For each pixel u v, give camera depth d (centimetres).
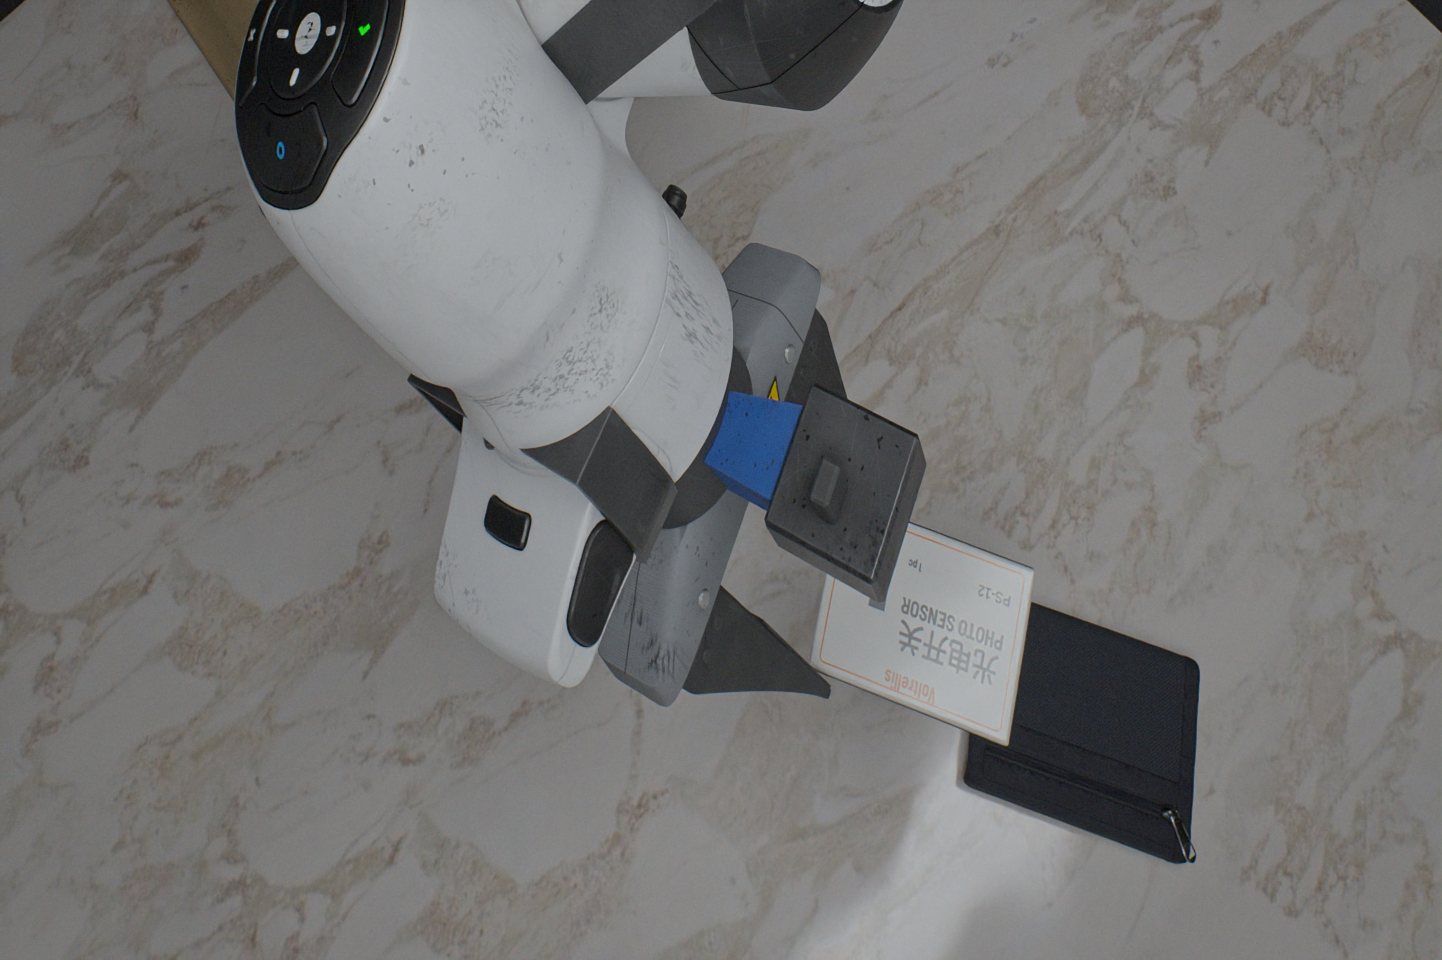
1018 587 61.4
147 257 88.5
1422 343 86.5
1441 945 73.8
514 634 44.7
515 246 39.6
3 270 88.1
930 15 95.4
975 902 74.5
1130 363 86.0
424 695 78.4
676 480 46.8
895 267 88.3
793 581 80.9
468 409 44.9
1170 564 81.3
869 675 61.1
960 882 74.9
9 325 86.7
